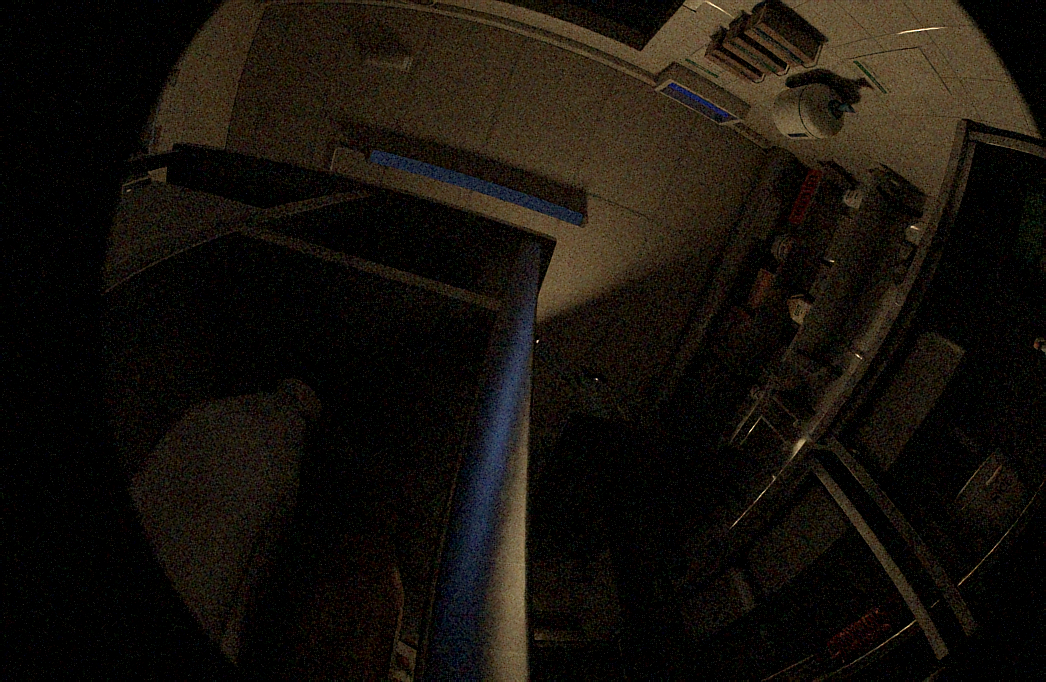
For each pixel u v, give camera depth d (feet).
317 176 1.609
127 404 0.383
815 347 5.530
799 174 7.166
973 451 2.083
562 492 2.471
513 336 0.832
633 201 7.111
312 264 0.799
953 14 0.851
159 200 0.866
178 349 0.640
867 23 1.726
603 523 2.722
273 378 0.925
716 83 4.814
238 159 1.416
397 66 5.090
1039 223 1.241
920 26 1.279
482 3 4.264
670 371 8.446
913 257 2.737
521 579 0.322
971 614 0.918
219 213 1.077
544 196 6.848
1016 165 1.579
